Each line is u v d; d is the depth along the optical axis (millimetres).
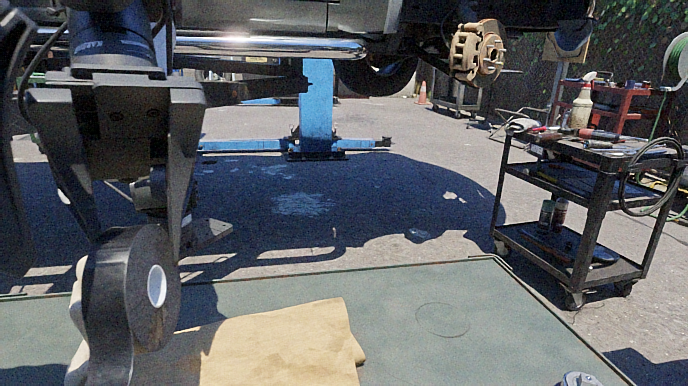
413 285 555
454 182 3603
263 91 1715
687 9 3644
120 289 226
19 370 392
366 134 5368
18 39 168
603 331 1753
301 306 413
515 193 3387
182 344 372
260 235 2496
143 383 350
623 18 4338
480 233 2634
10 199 187
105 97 235
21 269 198
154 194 537
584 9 1738
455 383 396
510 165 2188
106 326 227
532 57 5773
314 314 404
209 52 1364
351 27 1548
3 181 184
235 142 4206
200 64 3180
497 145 5034
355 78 2993
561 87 4561
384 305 511
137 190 529
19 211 190
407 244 2452
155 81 242
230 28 1471
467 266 609
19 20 164
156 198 541
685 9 3650
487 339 458
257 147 4274
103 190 3116
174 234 276
